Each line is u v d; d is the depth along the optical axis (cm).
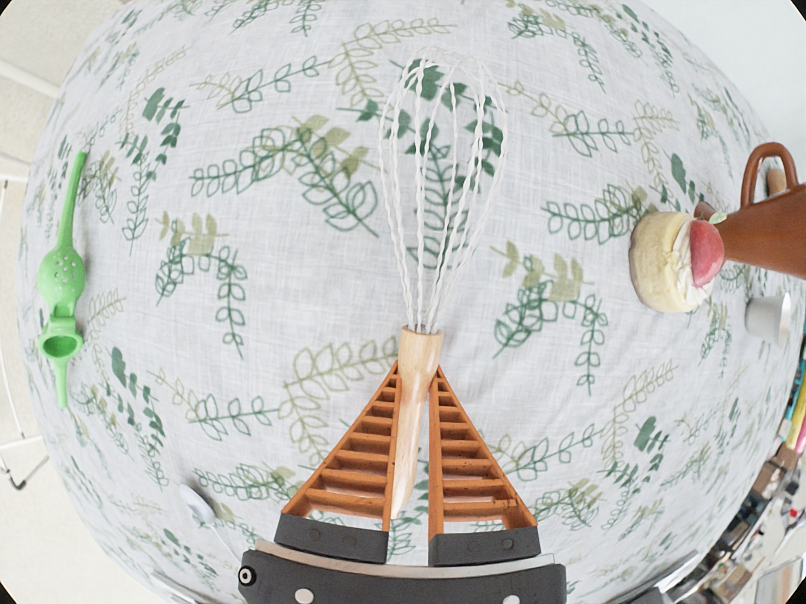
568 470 18.0
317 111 15.8
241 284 16.7
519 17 14.9
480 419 17.5
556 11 14.7
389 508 8.4
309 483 8.9
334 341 17.0
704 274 10.8
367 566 6.7
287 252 16.5
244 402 17.3
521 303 16.9
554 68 15.4
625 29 14.5
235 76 15.3
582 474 18.1
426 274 16.7
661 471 18.5
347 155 16.1
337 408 17.3
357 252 16.6
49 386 17.5
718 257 10.0
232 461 17.7
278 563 5.8
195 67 15.0
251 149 15.9
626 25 14.4
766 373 18.2
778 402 19.3
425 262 16.6
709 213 15.0
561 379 17.3
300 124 15.9
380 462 10.4
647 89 15.3
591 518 18.7
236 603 20.3
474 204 16.4
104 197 15.9
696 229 11.0
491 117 15.9
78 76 13.5
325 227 16.4
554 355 17.2
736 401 18.2
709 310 17.1
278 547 6.8
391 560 18.7
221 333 16.9
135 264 16.4
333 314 16.8
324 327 16.9
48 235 15.9
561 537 18.8
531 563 6.6
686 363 17.4
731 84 14.1
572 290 16.8
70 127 14.6
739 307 17.1
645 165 16.0
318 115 15.8
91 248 16.2
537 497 18.2
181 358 17.0
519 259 16.6
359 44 15.3
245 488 18.0
